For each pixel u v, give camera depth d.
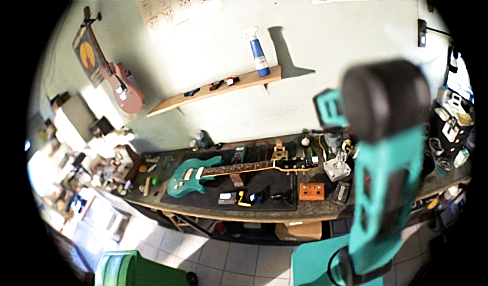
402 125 0.114
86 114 1.288
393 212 0.159
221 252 1.307
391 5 0.435
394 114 0.109
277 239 1.272
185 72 0.916
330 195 0.690
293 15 0.625
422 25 0.408
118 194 1.195
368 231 0.176
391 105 0.107
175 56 0.848
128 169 1.307
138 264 0.662
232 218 0.768
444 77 0.529
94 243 1.586
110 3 0.574
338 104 0.257
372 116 0.128
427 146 0.602
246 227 1.251
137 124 1.319
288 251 1.158
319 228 1.007
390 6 0.441
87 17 0.520
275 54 0.777
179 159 1.311
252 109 1.032
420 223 0.779
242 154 1.063
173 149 1.466
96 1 0.535
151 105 1.136
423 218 0.787
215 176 0.961
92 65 0.914
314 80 0.833
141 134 1.408
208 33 0.742
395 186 0.149
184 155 1.326
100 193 1.739
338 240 0.444
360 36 0.610
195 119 1.164
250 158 1.057
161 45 0.803
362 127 0.149
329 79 0.810
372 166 0.157
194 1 0.621
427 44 0.470
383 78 0.110
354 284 0.204
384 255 0.164
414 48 0.528
